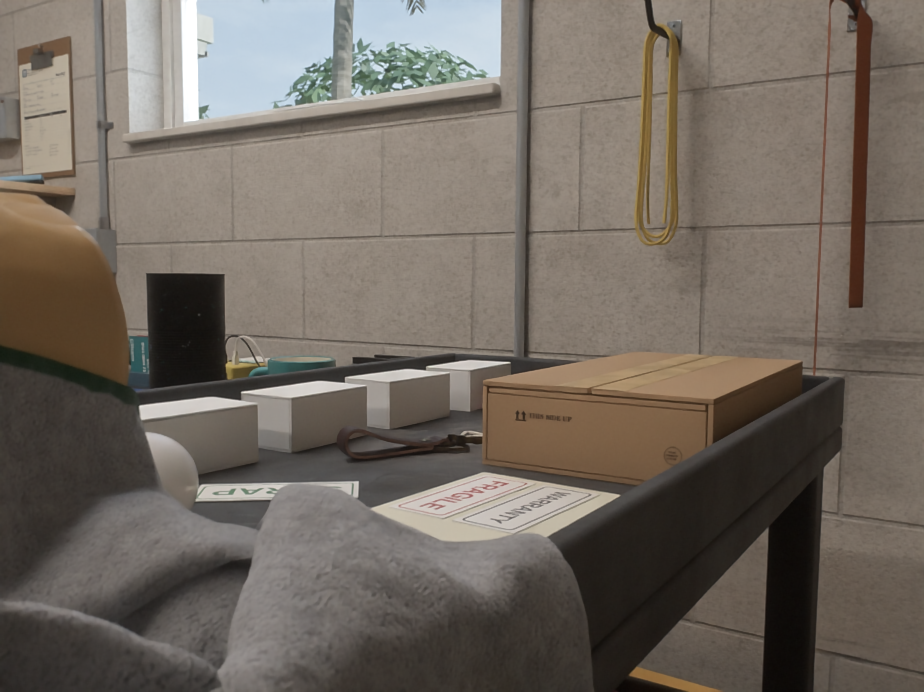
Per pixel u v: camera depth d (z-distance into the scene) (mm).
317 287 1651
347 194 1593
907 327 1098
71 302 246
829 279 1145
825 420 669
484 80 1534
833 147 1131
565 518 440
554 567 243
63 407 238
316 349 1664
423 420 754
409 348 1540
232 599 210
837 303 1142
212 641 200
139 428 270
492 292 1435
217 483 519
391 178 1535
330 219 1621
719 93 1207
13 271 234
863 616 1152
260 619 170
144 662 168
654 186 1268
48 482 232
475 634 207
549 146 1358
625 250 1301
